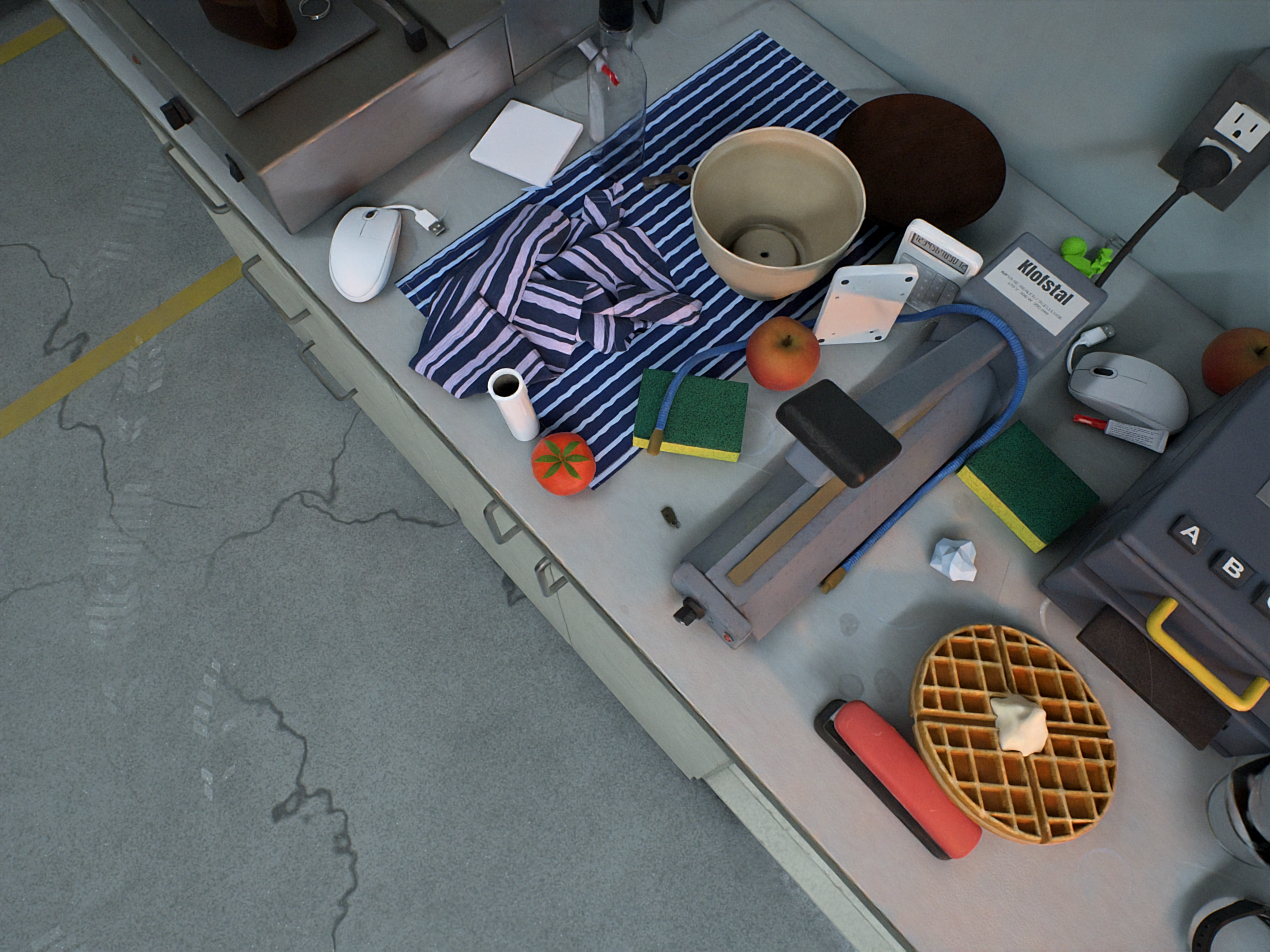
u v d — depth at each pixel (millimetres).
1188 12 725
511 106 974
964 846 667
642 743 1597
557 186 945
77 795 1556
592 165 956
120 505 1759
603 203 922
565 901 1500
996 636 749
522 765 1582
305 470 1790
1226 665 649
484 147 951
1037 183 953
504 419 843
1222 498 658
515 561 1345
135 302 1935
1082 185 911
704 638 767
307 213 898
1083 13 793
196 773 1571
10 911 1485
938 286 833
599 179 949
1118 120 834
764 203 906
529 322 864
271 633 1666
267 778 1570
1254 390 696
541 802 1559
